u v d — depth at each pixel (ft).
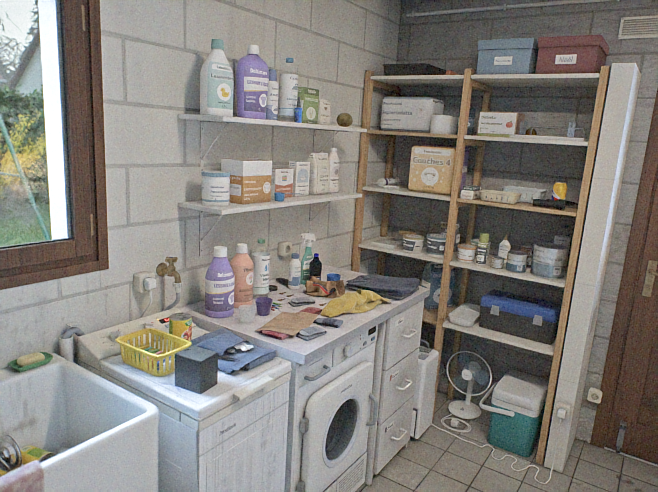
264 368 5.328
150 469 4.443
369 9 9.373
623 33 8.257
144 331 5.514
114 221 5.767
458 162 8.811
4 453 4.661
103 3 5.238
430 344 11.046
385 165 10.904
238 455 5.041
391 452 8.292
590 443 9.459
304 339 5.946
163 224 6.335
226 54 6.719
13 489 3.421
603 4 8.382
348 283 8.058
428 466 8.530
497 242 9.924
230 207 6.276
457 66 9.856
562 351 8.430
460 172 8.870
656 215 8.398
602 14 8.409
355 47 9.207
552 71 7.911
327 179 8.221
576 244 7.955
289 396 5.771
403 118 9.634
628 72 7.222
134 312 6.202
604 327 9.078
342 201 9.716
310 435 6.108
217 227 7.113
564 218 9.185
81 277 5.548
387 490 7.885
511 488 8.110
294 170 7.669
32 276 5.081
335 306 6.848
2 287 4.864
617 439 9.130
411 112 9.549
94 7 5.140
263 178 6.828
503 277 9.952
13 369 4.980
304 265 8.075
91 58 5.206
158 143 6.078
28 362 4.987
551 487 8.195
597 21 8.462
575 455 9.094
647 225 8.483
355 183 10.000
